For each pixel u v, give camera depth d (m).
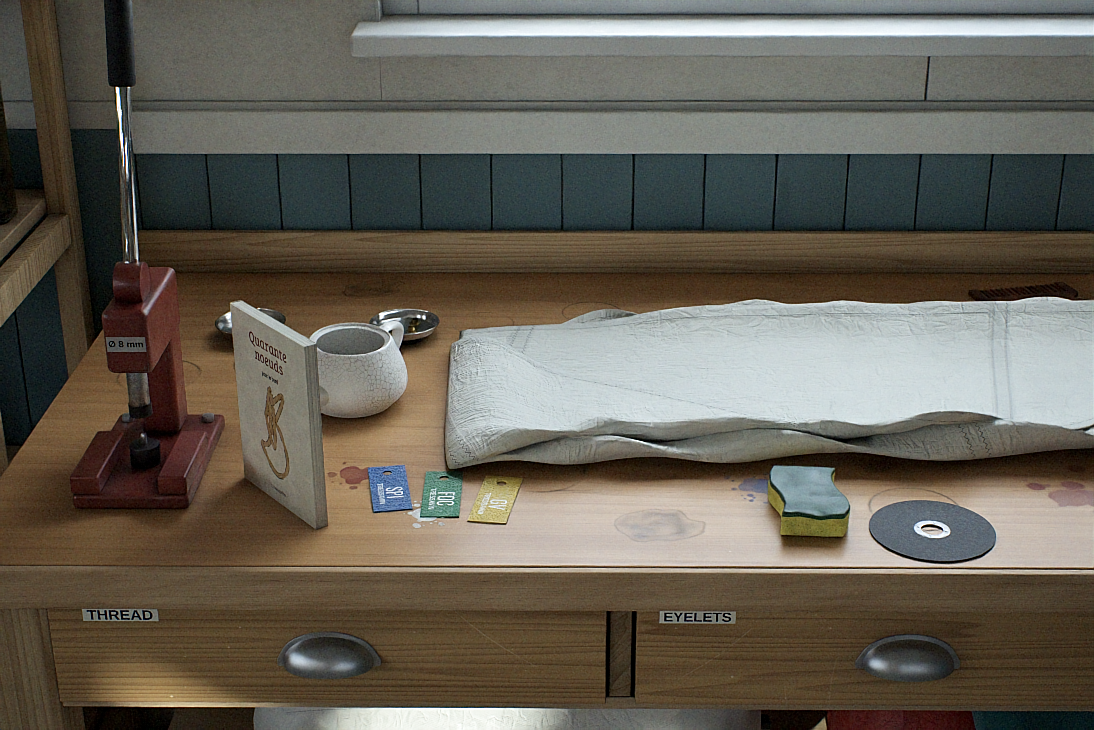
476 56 2.276
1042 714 2.013
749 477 1.779
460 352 2.030
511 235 2.338
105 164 2.339
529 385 1.949
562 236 2.338
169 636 1.660
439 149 2.305
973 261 2.345
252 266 2.362
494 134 2.295
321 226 2.372
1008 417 1.890
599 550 1.637
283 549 1.641
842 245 2.338
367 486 1.763
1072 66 2.271
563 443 1.795
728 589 1.603
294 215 2.366
